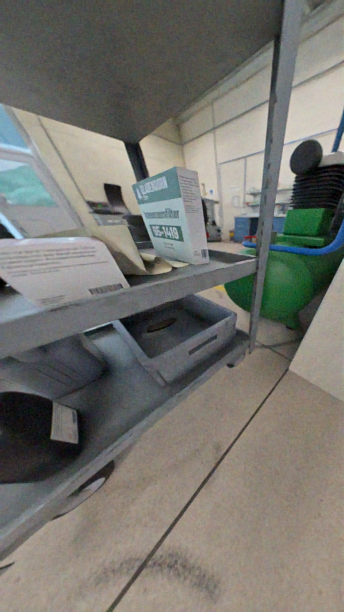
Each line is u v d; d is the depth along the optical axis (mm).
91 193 3747
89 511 303
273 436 415
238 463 367
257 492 328
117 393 359
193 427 430
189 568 255
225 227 5148
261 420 448
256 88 2898
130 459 370
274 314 602
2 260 130
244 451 387
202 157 4373
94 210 3520
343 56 2147
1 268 132
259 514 303
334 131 2547
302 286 500
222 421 444
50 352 296
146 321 601
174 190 261
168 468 358
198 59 191
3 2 144
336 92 2338
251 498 321
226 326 410
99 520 294
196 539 278
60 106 274
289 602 233
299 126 2784
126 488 330
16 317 111
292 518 300
